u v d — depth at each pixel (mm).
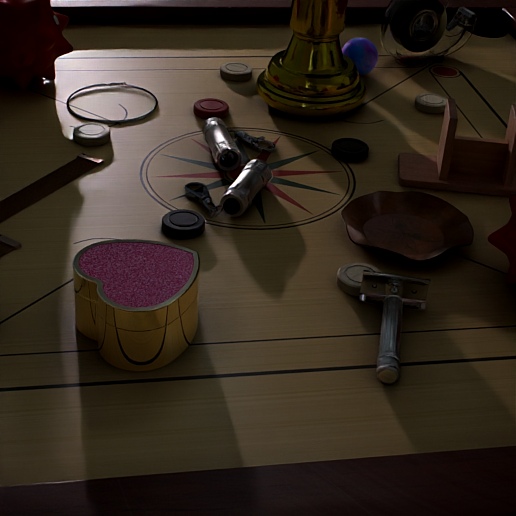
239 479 499
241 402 576
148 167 808
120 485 491
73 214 740
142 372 593
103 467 527
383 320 629
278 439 552
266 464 536
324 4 864
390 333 615
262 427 560
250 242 722
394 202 773
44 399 568
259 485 496
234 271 689
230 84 957
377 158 845
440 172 801
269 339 627
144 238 718
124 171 800
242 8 1088
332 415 571
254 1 1105
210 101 903
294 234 734
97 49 1011
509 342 639
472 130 903
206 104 897
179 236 717
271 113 908
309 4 866
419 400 587
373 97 952
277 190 788
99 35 1044
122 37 1043
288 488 496
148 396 576
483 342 638
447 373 609
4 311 635
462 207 783
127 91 930
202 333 628
